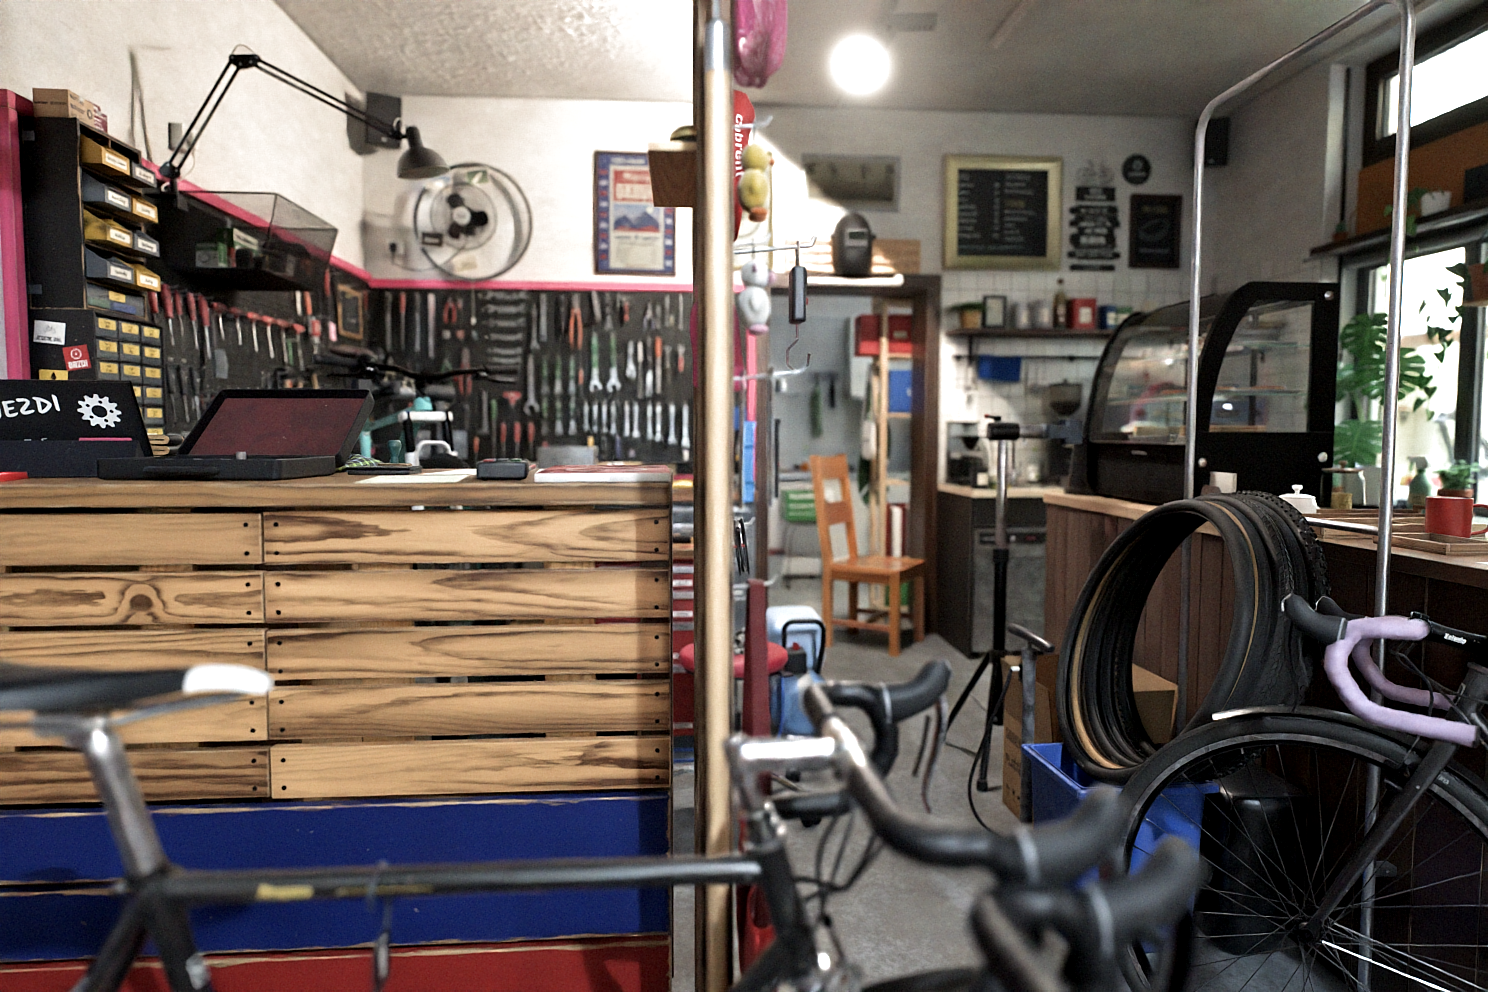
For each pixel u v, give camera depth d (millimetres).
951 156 4973
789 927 803
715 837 1075
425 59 4324
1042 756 2130
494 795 1507
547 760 1409
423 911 1405
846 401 7568
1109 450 3152
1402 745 1439
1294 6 3772
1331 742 1497
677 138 1164
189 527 1345
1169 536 2336
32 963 1379
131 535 1339
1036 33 4031
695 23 1395
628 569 1402
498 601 1388
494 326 4860
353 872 781
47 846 1354
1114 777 1947
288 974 1395
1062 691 2307
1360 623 1318
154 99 2887
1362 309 4297
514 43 4142
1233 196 5006
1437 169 3851
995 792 2899
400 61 4343
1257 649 1739
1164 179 5120
